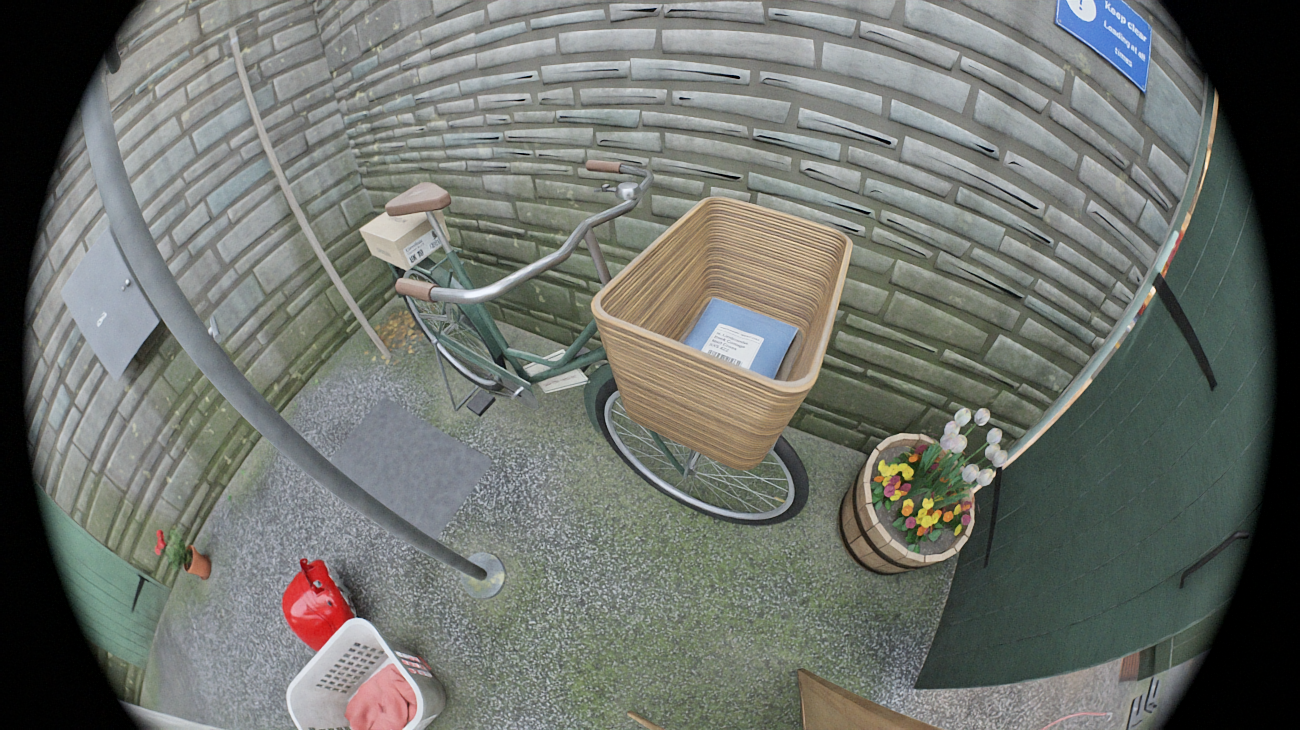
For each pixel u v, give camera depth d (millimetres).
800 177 828
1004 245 636
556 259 583
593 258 701
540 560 1174
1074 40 200
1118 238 391
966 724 587
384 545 1159
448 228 1612
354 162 1563
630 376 543
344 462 1391
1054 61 278
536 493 1344
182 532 830
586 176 1099
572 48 793
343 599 844
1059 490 622
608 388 994
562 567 1160
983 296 754
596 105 912
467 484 1359
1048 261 576
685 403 518
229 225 989
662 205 1063
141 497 572
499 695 846
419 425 1540
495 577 1110
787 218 659
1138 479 307
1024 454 903
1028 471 835
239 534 1040
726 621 1027
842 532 1145
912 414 1138
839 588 1060
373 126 1298
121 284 398
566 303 1603
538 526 1258
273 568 984
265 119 931
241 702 465
